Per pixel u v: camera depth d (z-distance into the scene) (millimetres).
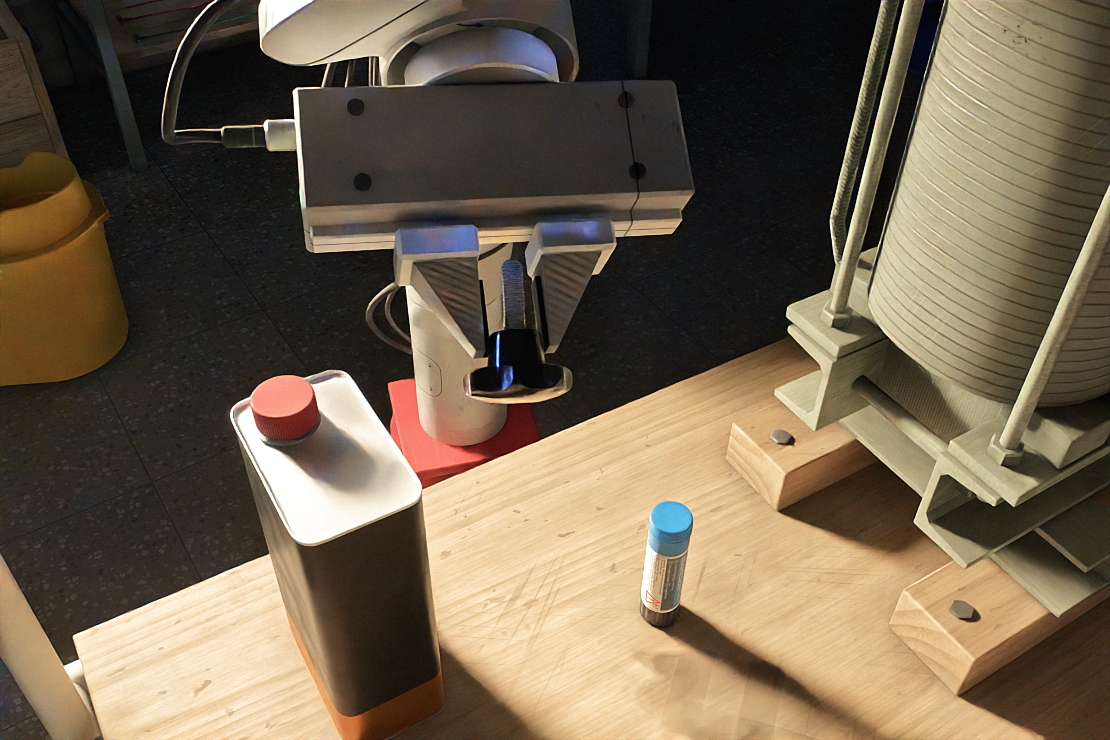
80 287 1627
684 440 785
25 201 1678
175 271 1939
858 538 716
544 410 1670
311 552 472
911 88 2519
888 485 753
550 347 363
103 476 1555
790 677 635
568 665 640
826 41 2712
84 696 646
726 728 610
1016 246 498
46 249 1546
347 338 1799
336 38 358
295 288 1903
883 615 669
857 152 597
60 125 2348
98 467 1569
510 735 605
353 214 351
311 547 470
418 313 946
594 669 638
